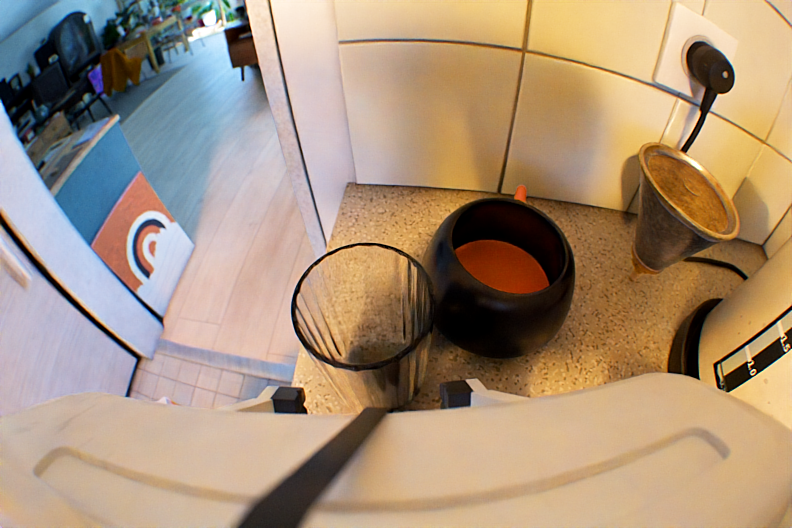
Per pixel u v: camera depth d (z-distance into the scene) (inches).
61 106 104.82
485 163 12.10
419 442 2.63
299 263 56.48
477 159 12.01
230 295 53.34
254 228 61.43
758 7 3.17
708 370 7.01
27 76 80.71
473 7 7.42
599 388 3.30
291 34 8.72
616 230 12.27
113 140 36.26
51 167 30.72
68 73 110.78
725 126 7.80
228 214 64.06
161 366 46.03
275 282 54.52
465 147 11.65
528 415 2.93
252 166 72.56
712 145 8.72
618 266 11.29
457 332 8.89
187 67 132.66
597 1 6.26
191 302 52.73
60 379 27.31
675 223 6.87
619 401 2.87
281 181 68.63
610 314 10.22
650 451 2.01
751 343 5.39
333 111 11.24
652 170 7.58
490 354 8.92
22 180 18.50
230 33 89.74
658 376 3.25
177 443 2.30
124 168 40.29
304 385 9.32
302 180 13.98
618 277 11.02
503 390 9.09
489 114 10.40
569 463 2.05
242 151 76.63
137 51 163.89
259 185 68.42
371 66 9.42
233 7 193.30
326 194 14.66
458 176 12.77
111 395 3.02
